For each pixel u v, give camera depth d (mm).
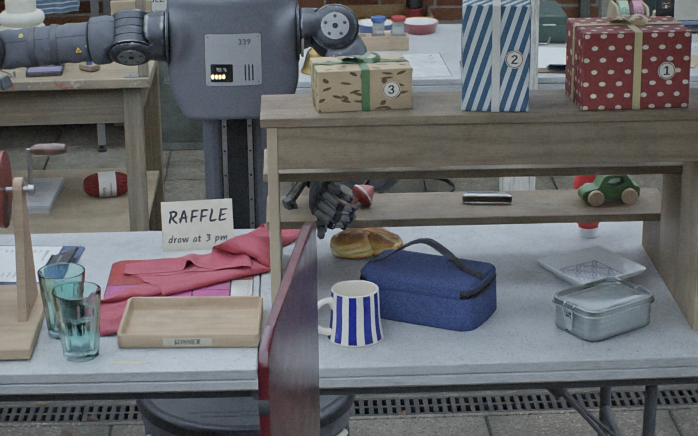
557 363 2924
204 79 3620
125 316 3067
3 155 3015
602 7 6648
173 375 2901
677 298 3159
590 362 2926
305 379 2285
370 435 4298
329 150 2896
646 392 3122
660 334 3027
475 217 3284
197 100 3634
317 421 2446
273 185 2913
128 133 4902
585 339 2996
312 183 3223
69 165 6597
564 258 3345
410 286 3067
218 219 3486
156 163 5597
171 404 3876
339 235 3430
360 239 3405
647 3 6749
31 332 2998
